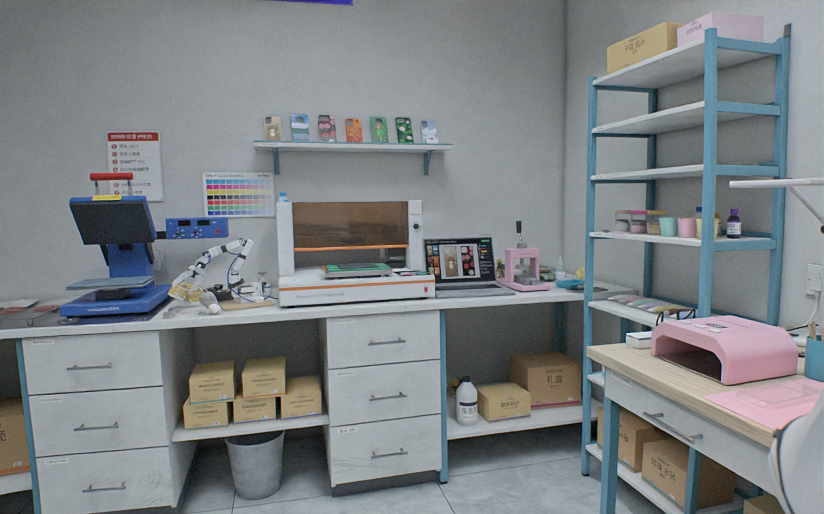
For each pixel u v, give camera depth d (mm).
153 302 1852
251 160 2289
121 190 2166
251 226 2317
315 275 2013
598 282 2343
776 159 1458
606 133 1941
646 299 1878
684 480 1563
